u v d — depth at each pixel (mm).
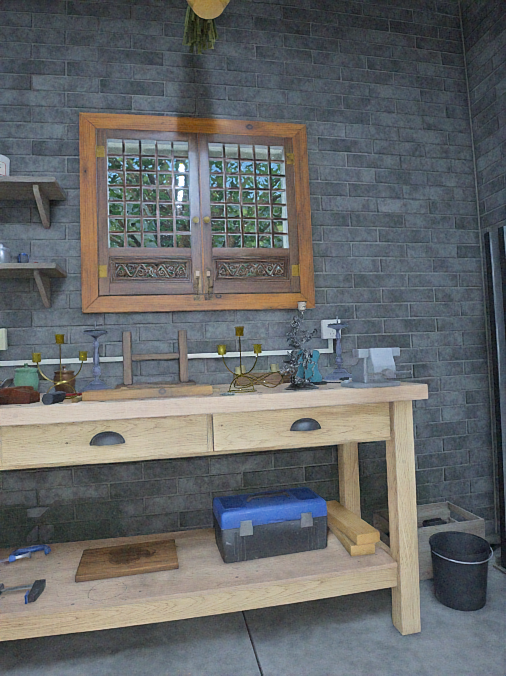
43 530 1815
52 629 1268
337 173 2137
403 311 2170
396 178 2196
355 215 2144
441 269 2220
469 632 1442
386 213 2181
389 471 1518
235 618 1601
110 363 1898
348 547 1560
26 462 1267
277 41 2110
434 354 2191
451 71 2290
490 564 1903
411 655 1348
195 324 1977
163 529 1912
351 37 2187
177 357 1697
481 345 2249
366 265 2143
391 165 2194
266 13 2107
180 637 1497
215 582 1395
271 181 2054
